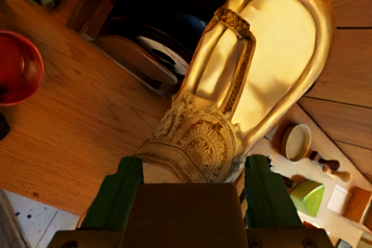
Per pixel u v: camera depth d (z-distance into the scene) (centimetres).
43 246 136.2
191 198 10.0
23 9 46.2
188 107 20.3
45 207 133.5
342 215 113.4
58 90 51.1
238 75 20.2
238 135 19.9
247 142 24.7
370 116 72.6
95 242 11.7
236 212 9.4
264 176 17.2
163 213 9.4
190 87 24.0
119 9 49.9
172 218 9.2
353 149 97.8
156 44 45.5
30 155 50.6
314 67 23.5
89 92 54.0
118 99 57.2
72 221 141.4
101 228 13.7
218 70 23.9
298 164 92.2
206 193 10.3
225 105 19.7
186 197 10.1
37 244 134.6
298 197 90.5
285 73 23.9
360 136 85.9
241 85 20.4
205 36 23.3
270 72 23.9
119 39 46.0
